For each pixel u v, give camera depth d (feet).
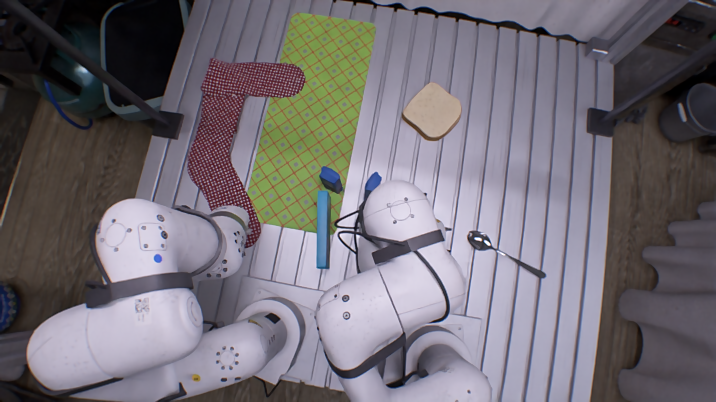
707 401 3.443
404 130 2.833
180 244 1.294
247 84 2.878
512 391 2.510
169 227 1.231
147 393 1.514
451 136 2.823
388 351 1.429
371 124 2.843
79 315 1.102
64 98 4.597
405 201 1.403
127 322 1.066
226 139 2.817
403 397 1.659
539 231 2.697
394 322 1.332
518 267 2.675
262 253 2.685
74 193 5.321
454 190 2.753
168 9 3.636
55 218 5.259
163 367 1.614
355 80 2.901
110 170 5.376
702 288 4.163
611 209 5.228
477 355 2.555
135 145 5.439
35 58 3.817
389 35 3.014
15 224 5.247
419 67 2.921
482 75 2.907
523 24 2.963
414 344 2.292
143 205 1.202
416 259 1.350
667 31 3.198
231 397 4.835
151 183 2.778
